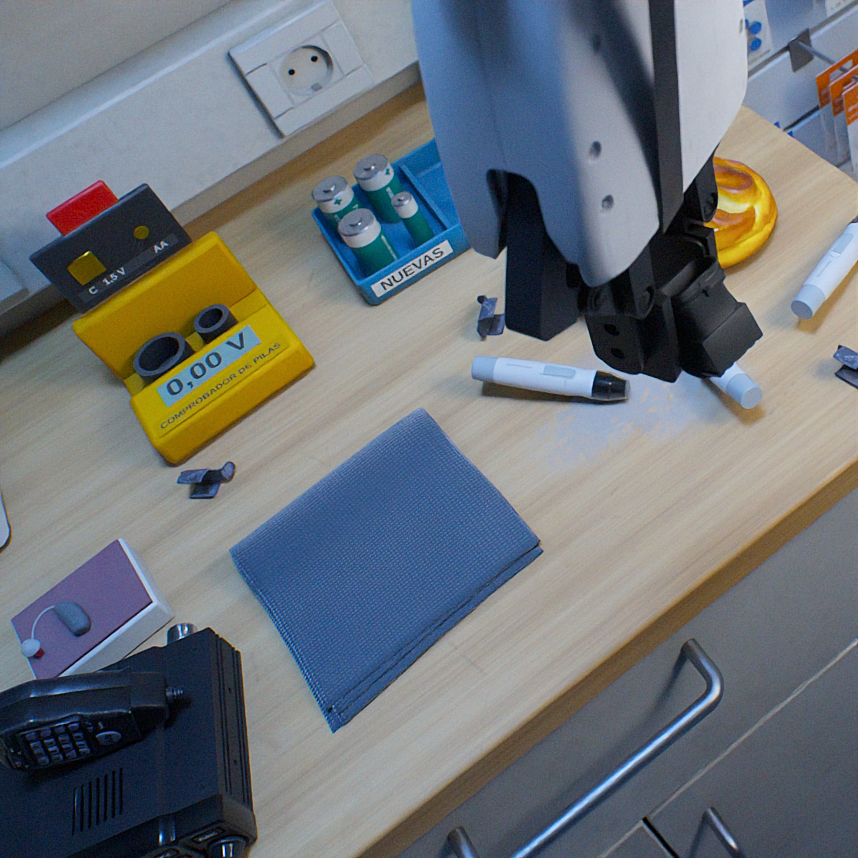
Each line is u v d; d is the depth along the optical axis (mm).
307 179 912
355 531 668
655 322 366
